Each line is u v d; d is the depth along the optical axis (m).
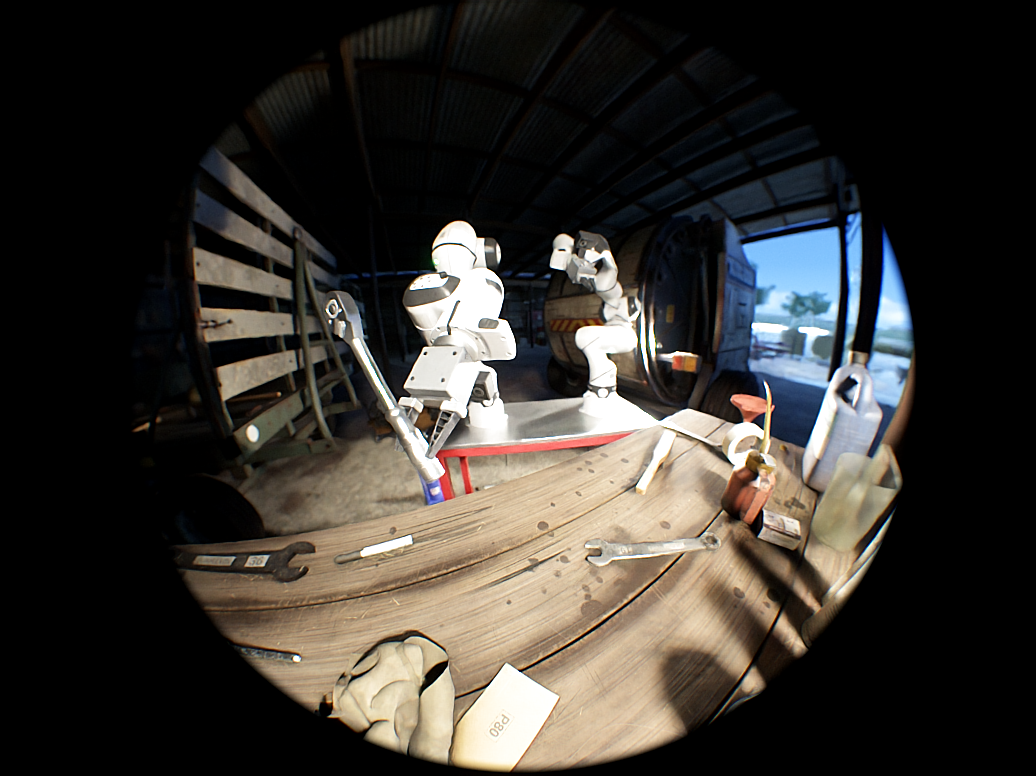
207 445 0.496
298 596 0.198
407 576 0.267
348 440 2.299
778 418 2.165
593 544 0.313
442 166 2.616
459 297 0.336
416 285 0.348
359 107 1.302
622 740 0.078
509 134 1.989
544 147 2.439
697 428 0.649
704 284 1.441
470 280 0.354
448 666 0.150
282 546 0.269
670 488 0.419
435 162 2.518
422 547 0.320
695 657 0.137
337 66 0.798
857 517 0.195
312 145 1.543
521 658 0.171
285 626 0.151
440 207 3.727
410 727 0.084
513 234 5.301
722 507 0.339
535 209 4.068
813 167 1.541
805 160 1.380
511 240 5.647
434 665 0.156
